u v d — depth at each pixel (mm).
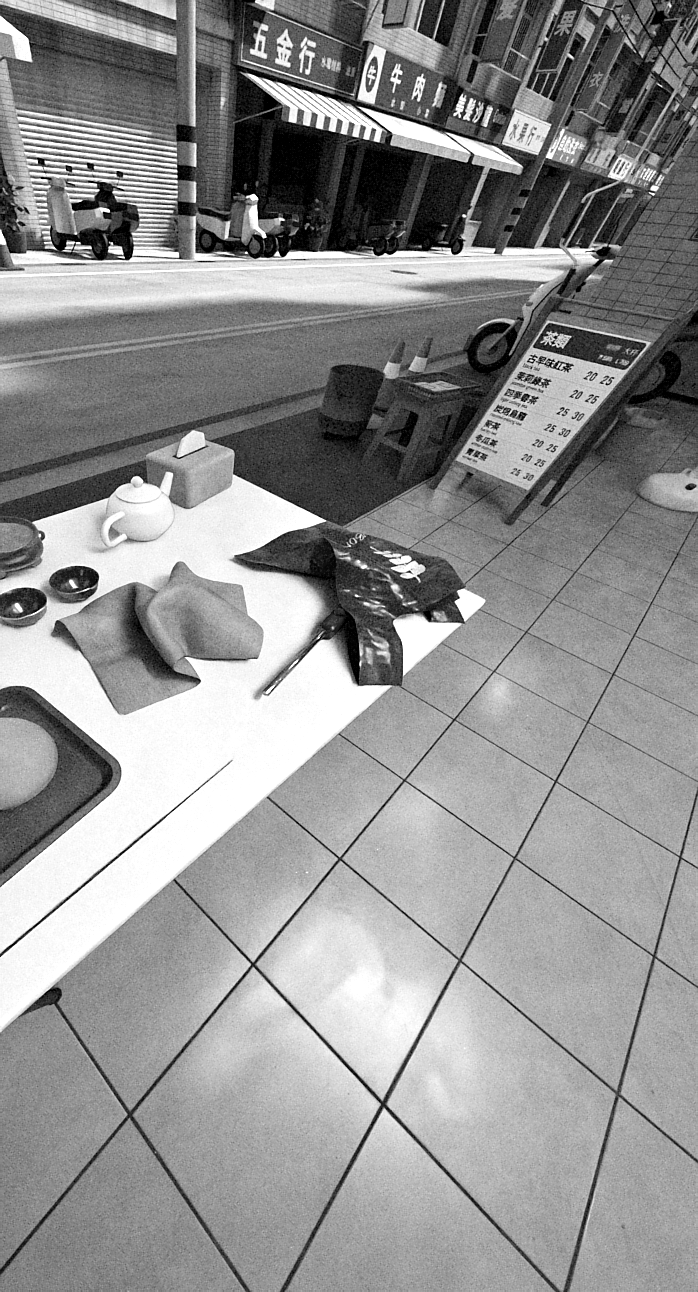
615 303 2261
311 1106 727
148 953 856
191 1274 607
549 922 942
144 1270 607
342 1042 785
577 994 857
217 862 981
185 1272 608
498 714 1325
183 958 855
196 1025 788
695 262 2022
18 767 339
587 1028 822
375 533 2003
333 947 884
